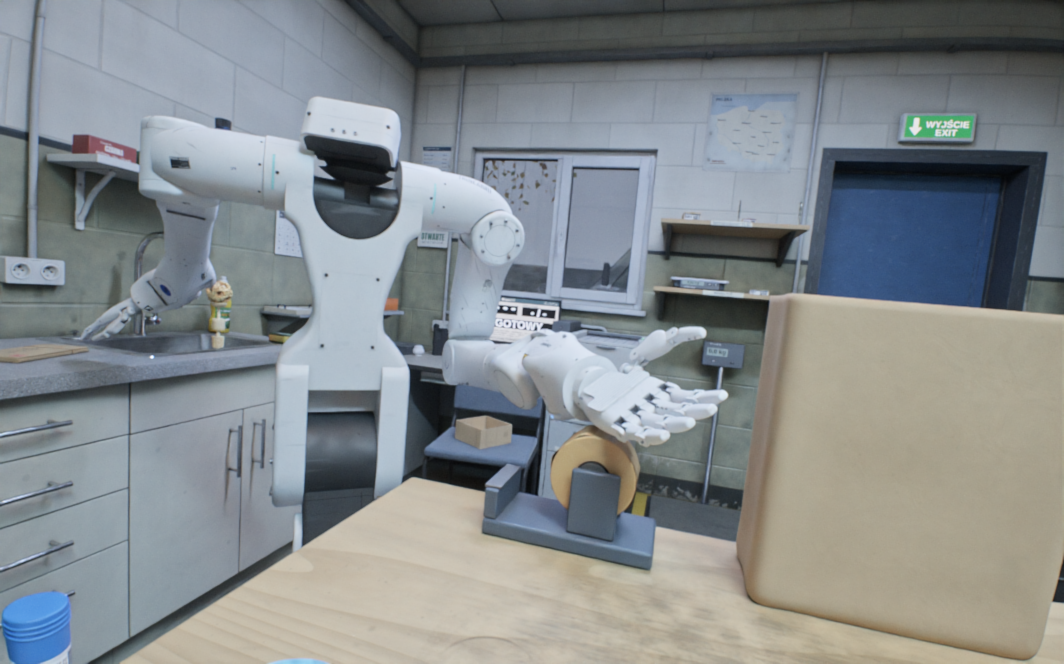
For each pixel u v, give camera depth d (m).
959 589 0.394
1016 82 2.425
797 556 0.425
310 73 2.397
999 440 0.378
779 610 0.432
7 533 1.008
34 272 1.417
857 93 2.617
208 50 1.884
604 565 0.483
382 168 0.744
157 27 1.695
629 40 2.914
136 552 1.284
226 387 1.500
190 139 0.633
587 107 3.006
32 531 1.054
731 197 2.820
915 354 0.388
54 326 1.507
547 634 0.375
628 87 2.933
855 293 2.864
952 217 2.711
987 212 2.666
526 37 3.078
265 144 0.665
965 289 2.716
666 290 2.605
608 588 0.444
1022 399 0.373
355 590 0.407
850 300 0.401
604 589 0.442
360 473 0.792
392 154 0.692
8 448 0.999
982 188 2.665
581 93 3.010
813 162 2.682
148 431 1.282
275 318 2.304
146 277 1.109
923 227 2.751
